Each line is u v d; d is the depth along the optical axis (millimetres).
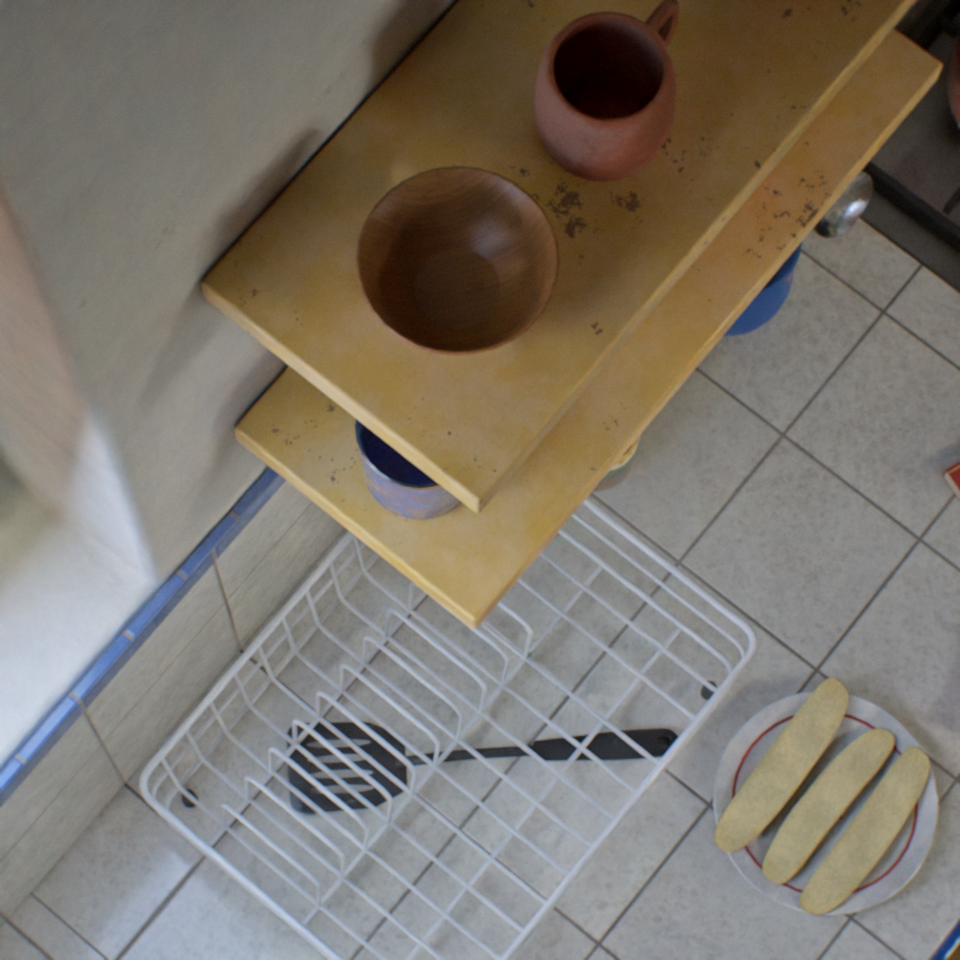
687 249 1593
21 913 2165
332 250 1592
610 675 2231
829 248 2355
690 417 2304
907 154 2434
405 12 1587
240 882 2100
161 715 2154
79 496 1854
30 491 1961
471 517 1813
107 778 2139
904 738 2198
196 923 2164
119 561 1942
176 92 1376
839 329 2331
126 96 1325
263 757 2208
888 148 2436
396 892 2173
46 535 1954
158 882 2174
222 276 1587
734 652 2238
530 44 1636
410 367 1569
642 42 1568
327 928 2163
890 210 2416
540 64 1547
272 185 1590
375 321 1578
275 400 1839
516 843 2186
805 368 2319
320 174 1608
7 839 2004
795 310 2336
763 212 1885
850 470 2290
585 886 2175
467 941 2160
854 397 2311
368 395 1563
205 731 2215
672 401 2309
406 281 1576
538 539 1808
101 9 1236
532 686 2228
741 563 2263
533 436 1556
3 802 1915
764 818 2170
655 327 1857
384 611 2248
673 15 1576
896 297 2341
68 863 2179
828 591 2255
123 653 1929
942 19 2429
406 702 2223
